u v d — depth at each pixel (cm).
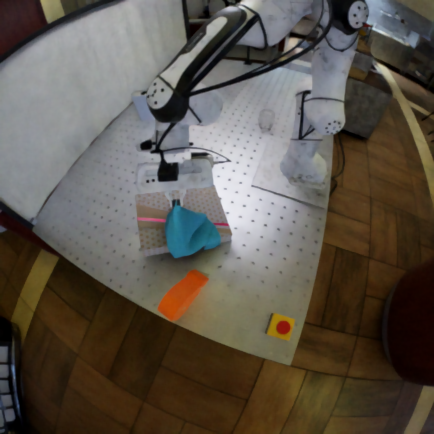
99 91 92.4
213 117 41.6
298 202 78.5
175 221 53.3
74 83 74.6
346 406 85.8
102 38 74.9
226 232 66.9
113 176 88.4
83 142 95.9
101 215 78.4
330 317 118.5
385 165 181.9
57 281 132.9
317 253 68.3
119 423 83.2
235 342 55.6
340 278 130.8
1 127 47.8
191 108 34.1
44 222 77.7
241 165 88.3
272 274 65.6
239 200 79.7
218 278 65.6
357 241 143.5
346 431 74.5
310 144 65.8
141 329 118.7
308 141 64.9
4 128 49.4
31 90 54.4
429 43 216.9
